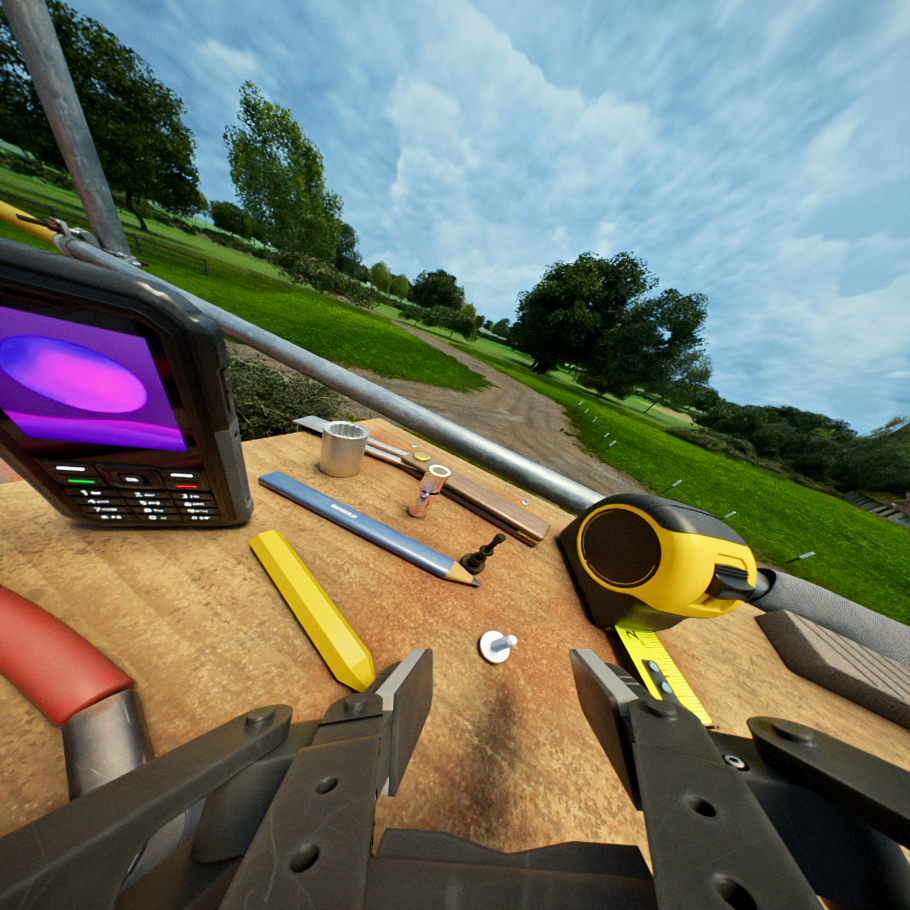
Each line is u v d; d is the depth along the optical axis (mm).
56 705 68
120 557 111
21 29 410
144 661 88
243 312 12193
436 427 379
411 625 126
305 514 161
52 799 64
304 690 95
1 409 73
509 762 96
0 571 95
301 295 27101
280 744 53
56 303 60
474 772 91
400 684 69
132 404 81
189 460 99
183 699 84
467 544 184
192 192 37073
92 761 64
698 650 171
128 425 85
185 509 117
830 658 174
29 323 62
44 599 93
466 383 14698
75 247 550
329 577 133
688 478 12905
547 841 83
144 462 95
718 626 197
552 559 201
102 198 549
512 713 109
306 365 427
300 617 109
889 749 154
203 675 90
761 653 188
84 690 71
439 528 189
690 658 163
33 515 114
